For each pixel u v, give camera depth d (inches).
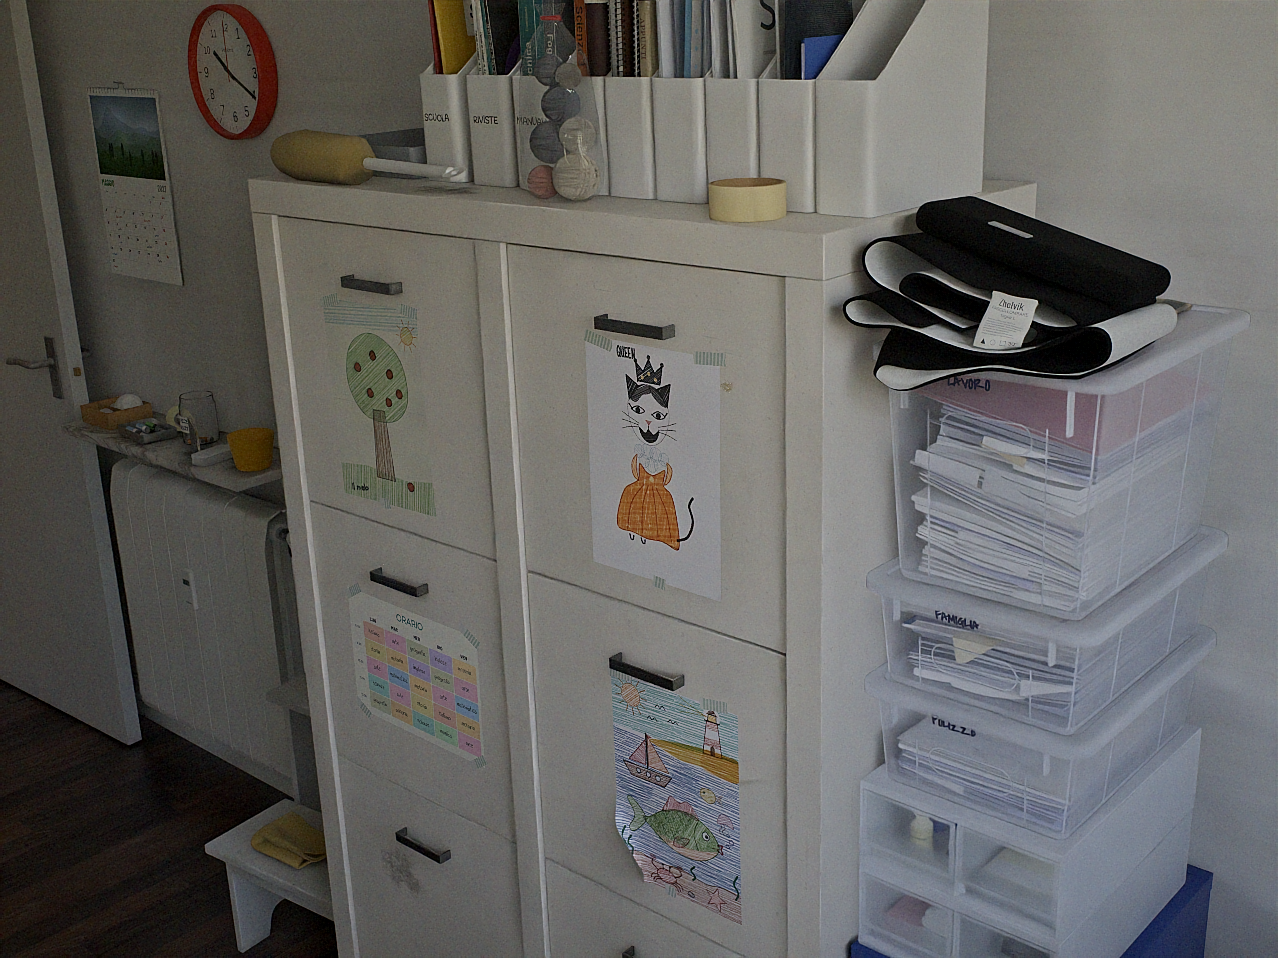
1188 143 67.67
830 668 65.78
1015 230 59.14
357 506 86.71
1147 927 71.65
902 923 70.76
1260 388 68.35
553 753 80.25
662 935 78.00
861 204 62.51
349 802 96.04
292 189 82.36
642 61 68.85
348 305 82.15
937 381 58.08
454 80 77.61
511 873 85.83
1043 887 65.21
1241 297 67.86
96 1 126.80
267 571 123.28
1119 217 70.77
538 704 80.02
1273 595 70.48
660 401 67.99
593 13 70.25
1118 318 56.20
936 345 58.81
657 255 65.41
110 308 138.97
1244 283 67.60
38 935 119.54
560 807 81.07
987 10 66.40
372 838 95.27
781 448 63.95
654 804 75.63
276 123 114.01
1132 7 67.78
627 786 76.70
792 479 63.57
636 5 68.42
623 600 73.29
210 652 133.48
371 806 94.34
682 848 75.04
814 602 64.53
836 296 60.66
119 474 137.46
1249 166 66.12
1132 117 69.10
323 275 83.08
